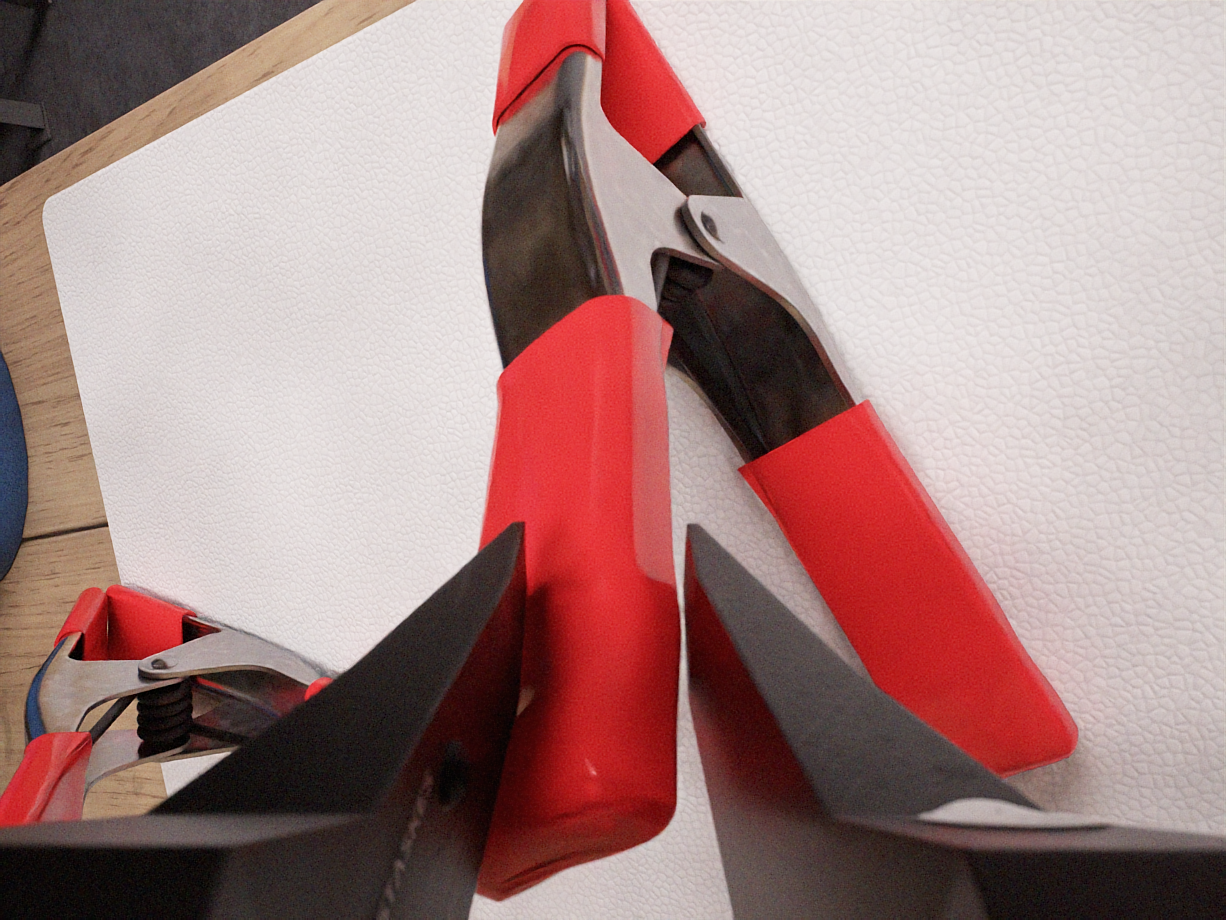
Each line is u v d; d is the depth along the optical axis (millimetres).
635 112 243
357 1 302
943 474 228
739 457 254
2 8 1941
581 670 116
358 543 331
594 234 169
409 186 298
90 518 417
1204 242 195
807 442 222
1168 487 204
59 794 263
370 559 329
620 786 104
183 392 368
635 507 131
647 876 288
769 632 98
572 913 305
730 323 247
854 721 83
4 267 424
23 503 439
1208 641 204
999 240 214
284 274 331
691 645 115
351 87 304
